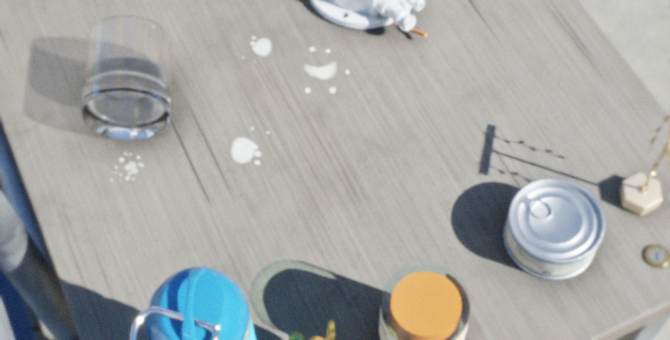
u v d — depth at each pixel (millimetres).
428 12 1055
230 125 988
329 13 1043
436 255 911
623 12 2090
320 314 884
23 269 972
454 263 907
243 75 1018
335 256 913
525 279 897
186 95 1007
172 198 947
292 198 944
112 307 892
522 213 891
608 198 938
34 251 975
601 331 871
